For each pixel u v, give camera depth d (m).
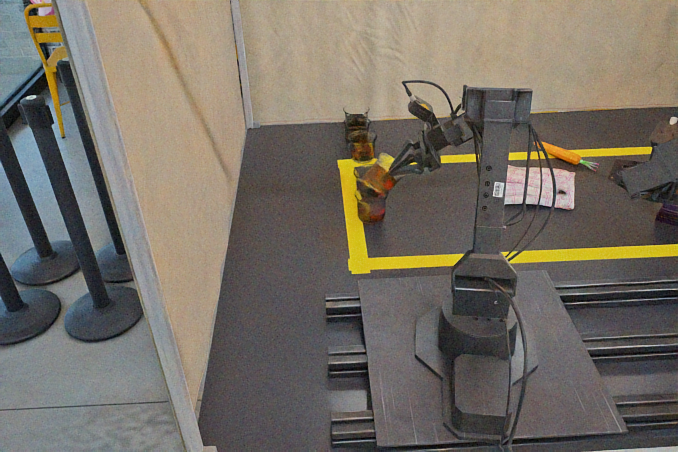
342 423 0.942
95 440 1.980
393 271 1.292
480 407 0.879
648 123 1.831
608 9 1.737
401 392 0.972
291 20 1.711
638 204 1.475
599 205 1.476
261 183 1.604
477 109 0.916
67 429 2.018
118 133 0.614
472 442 0.946
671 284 1.175
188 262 0.994
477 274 0.957
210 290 1.179
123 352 2.296
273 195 1.553
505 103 0.889
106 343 2.337
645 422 0.948
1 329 2.363
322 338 1.137
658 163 0.999
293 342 1.131
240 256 1.349
